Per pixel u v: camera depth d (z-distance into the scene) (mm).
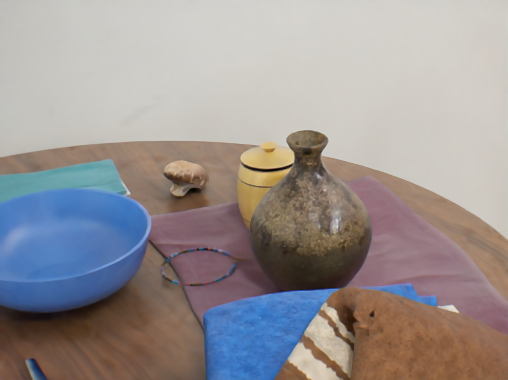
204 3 1266
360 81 1372
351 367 651
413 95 1406
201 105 1312
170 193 1069
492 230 972
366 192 1051
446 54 1400
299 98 1352
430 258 921
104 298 840
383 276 897
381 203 1026
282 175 950
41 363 788
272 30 1307
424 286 878
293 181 838
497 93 1449
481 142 1469
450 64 1408
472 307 842
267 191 949
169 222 1002
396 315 647
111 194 938
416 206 1025
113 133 1287
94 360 792
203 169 1058
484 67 1427
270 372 671
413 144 1433
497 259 921
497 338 708
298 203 829
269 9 1296
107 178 1081
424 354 645
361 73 1369
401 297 667
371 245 949
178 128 1312
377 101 1391
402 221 989
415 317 655
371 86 1380
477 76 1428
